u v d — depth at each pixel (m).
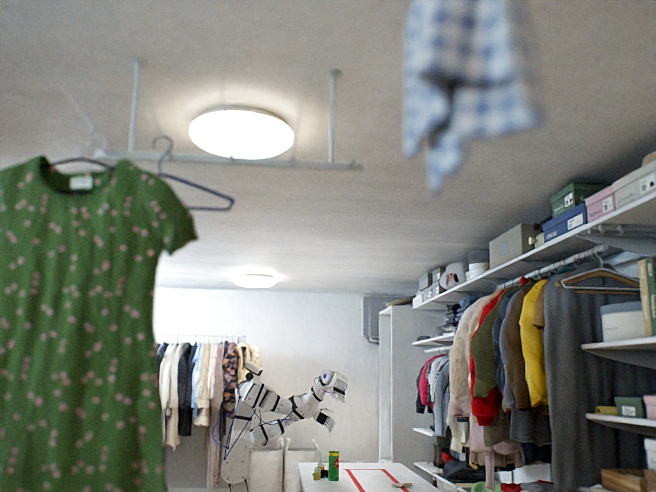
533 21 1.647
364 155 2.655
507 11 0.643
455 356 3.604
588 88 2.016
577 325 2.710
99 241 1.491
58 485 1.361
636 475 2.551
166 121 2.336
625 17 1.621
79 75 1.988
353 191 3.166
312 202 3.376
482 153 2.607
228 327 6.722
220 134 2.243
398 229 3.946
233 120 2.163
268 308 6.809
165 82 2.026
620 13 1.604
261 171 2.884
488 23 0.743
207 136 2.266
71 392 1.408
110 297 1.471
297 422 6.592
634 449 2.630
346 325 6.859
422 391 4.847
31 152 2.687
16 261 1.473
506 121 0.730
